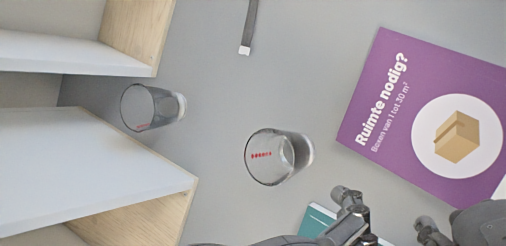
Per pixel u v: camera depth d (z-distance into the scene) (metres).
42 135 0.501
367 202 0.426
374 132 0.405
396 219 0.413
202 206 0.528
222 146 0.507
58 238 0.615
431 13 0.386
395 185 0.412
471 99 0.363
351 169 0.432
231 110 0.498
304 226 0.448
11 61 0.400
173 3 0.524
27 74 0.602
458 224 0.275
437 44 0.385
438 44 0.385
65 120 0.561
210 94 0.511
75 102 0.631
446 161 0.376
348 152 0.432
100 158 0.493
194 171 0.531
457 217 0.282
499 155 0.355
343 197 0.266
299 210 0.464
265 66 0.472
